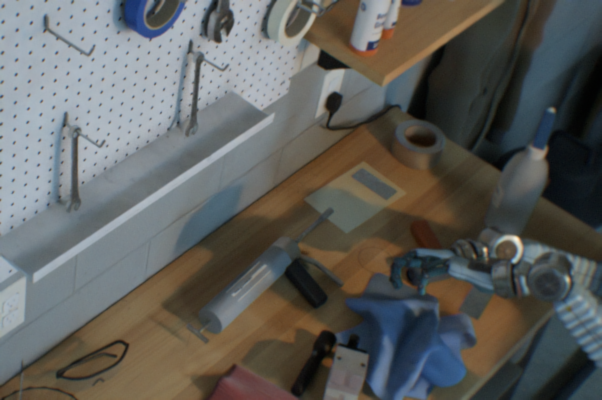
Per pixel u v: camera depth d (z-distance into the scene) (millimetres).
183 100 2128
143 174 2064
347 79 2685
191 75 2101
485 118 3155
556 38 3687
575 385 3535
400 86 2949
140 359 2329
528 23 2950
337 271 2547
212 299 2397
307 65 2491
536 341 2895
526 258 2347
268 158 2600
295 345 2396
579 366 3631
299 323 2436
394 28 2382
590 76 4231
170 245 2472
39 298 2185
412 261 2312
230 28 2060
